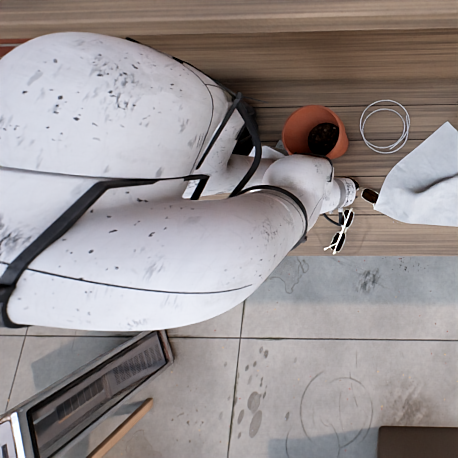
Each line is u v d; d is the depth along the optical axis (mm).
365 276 1171
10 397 1113
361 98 550
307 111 419
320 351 1113
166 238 93
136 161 100
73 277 78
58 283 76
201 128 127
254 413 1073
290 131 416
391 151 523
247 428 1062
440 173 509
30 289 74
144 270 85
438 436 1004
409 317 1130
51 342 1154
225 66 482
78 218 83
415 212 485
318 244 489
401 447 964
